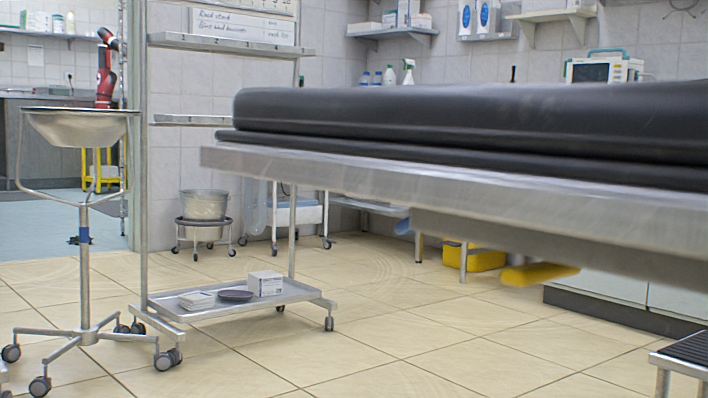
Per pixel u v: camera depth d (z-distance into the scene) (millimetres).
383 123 548
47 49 6785
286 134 670
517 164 441
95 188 6622
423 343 2441
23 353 2198
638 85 389
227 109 4005
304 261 3717
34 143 6242
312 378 2081
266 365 2174
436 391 2017
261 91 696
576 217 379
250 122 707
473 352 2366
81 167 6546
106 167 6222
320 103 612
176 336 2090
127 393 1921
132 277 3228
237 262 3631
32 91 6221
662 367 1309
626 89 392
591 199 371
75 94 6994
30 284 3035
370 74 4632
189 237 3678
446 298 3062
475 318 2772
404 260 3839
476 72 3919
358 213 4785
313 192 4500
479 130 472
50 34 6578
